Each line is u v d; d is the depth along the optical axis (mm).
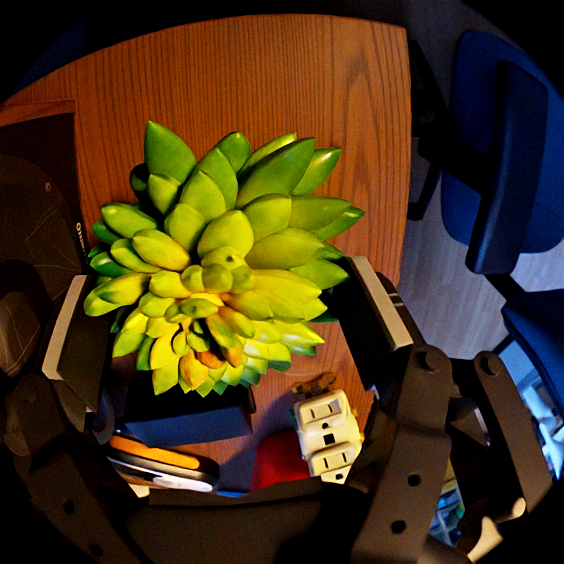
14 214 69
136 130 120
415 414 54
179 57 104
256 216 74
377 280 85
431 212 943
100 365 78
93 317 78
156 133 63
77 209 119
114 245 66
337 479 170
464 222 451
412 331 77
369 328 79
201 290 72
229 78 114
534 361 278
